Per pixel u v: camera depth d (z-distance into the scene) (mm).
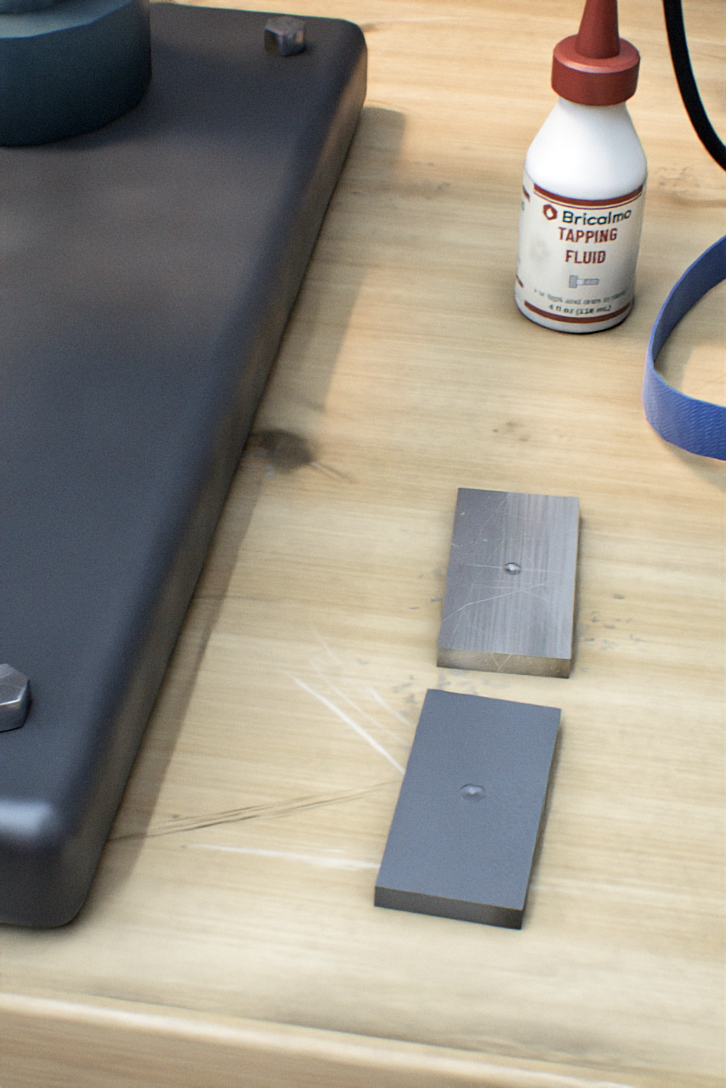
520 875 588
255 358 733
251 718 646
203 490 673
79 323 726
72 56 806
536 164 776
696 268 811
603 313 802
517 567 690
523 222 795
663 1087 544
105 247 764
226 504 725
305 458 743
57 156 814
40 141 820
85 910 586
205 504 675
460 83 963
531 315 810
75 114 821
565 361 794
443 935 582
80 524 643
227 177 804
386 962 574
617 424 764
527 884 586
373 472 740
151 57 858
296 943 579
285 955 575
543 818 616
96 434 678
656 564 705
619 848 607
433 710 638
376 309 819
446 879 587
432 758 623
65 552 633
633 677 662
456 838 598
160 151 818
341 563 702
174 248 764
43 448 672
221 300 739
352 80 885
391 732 642
